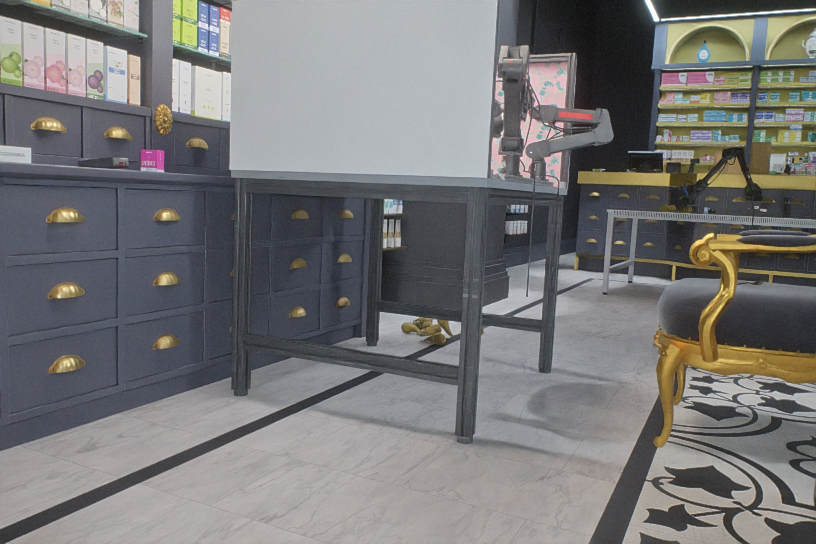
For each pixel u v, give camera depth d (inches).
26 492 62.68
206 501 62.56
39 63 81.44
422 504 64.01
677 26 333.16
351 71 82.07
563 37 343.46
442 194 79.39
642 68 397.06
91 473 67.40
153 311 88.02
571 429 87.23
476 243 77.60
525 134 115.64
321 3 83.11
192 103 104.91
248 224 92.85
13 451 71.92
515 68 81.29
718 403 102.10
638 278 274.68
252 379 103.27
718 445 83.85
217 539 55.91
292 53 85.48
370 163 81.95
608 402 99.95
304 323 118.81
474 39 75.14
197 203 93.02
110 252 80.65
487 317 118.78
